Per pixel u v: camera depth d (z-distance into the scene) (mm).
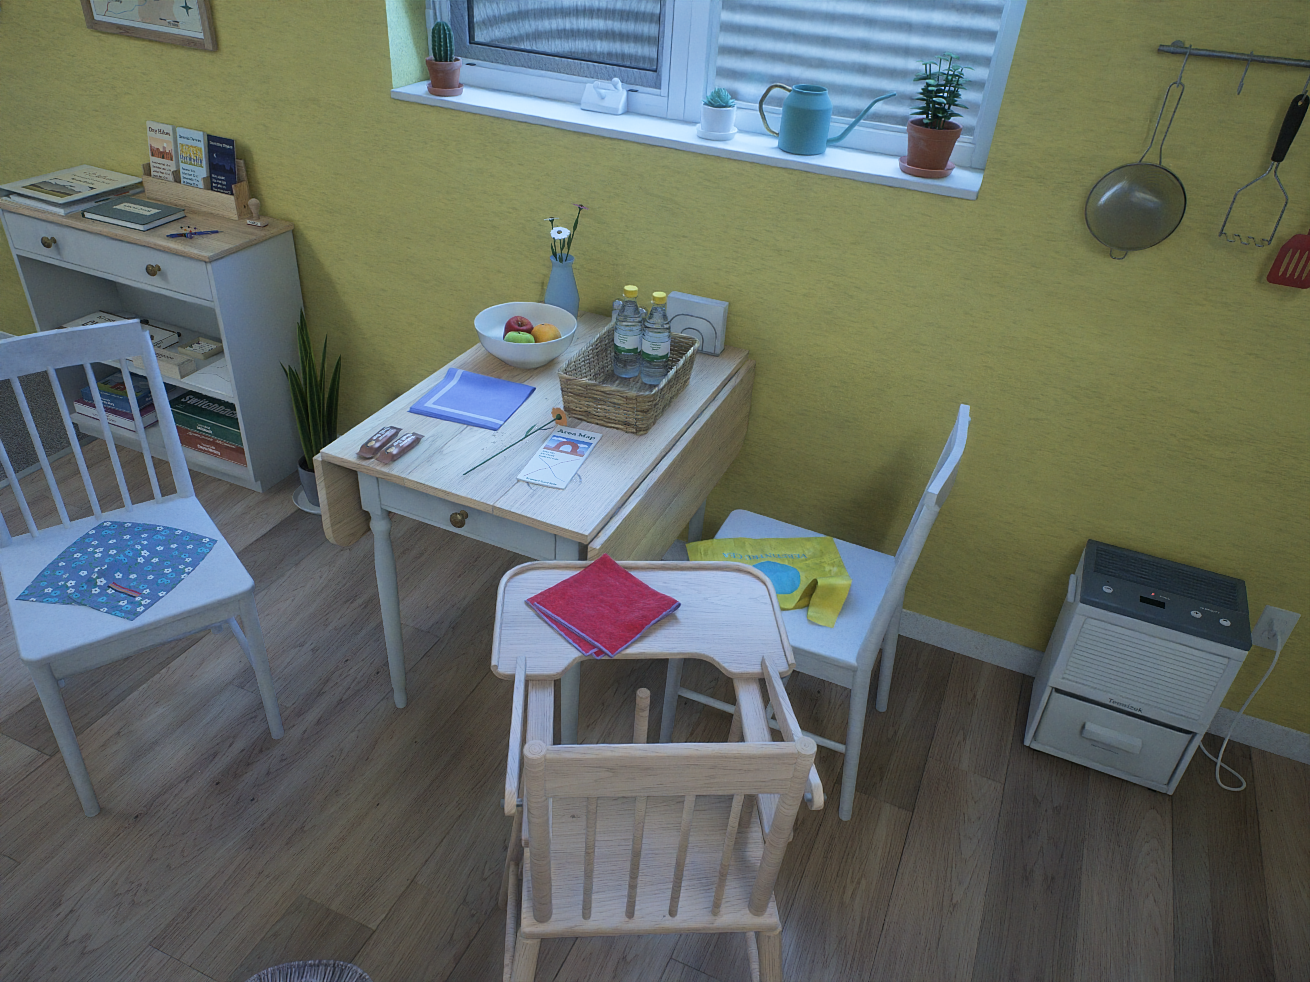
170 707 2363
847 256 2278
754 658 1526
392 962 1868
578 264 2583
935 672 2617
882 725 2446
